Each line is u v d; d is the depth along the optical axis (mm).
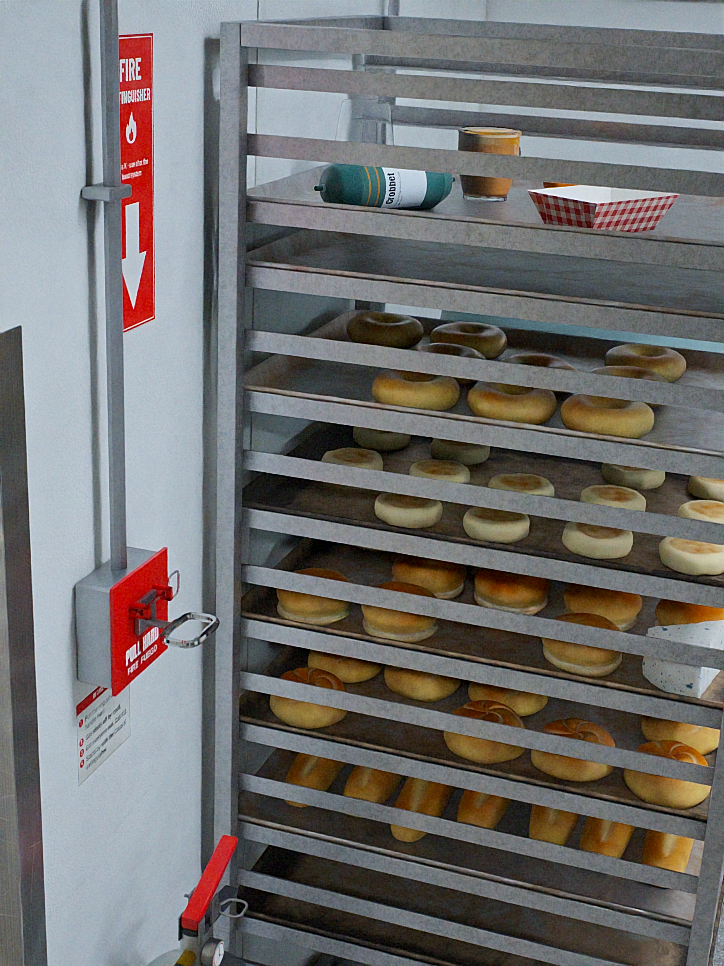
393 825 1938
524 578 1911
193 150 1597
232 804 1904
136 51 1435
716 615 1837
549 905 1813
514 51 1471
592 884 1867
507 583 1904
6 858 1464
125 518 1503
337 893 1919
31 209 1300
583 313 1559
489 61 1483
